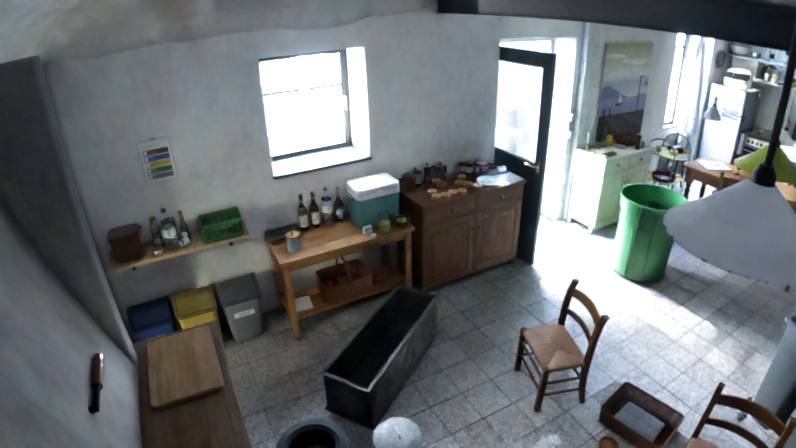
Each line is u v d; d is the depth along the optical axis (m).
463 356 3.326
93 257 0.892
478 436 2.683
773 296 3.654
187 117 2.960
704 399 2.745
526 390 2.992
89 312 0.925
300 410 2.916
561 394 2.935
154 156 2.948
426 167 3.933
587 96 4.557
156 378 0.977
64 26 2.135
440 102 3.844
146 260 2.940
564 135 4.766
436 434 2.715
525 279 4.180
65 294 0.857
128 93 2.719
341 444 2.076
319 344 3.500
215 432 0.864
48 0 1.410
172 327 3.218
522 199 4.276
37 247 0.822
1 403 0.500
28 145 0.747
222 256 3.482
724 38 1.646
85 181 2.791
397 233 3.549
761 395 2.357
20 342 0.617
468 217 3.880
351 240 3.446
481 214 3.938
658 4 1.885
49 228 0.821
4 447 0.460
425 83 3.705
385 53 3.441
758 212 0.635
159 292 3.345
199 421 0.889
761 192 0.643
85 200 2.837
